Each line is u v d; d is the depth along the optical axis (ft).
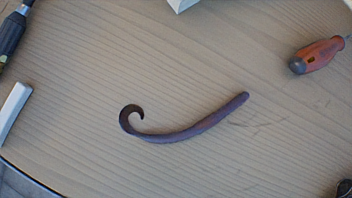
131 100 0.520
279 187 0.553
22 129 0.486
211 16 0.553
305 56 0.498
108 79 0.516
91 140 0.505
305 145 0.567
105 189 0.503
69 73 0.506
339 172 0.579
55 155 0.493
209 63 0.546
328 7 0.602
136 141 0.517
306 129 0.569
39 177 0.485
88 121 0.506
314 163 0.568
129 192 0.509
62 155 0.495
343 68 0.596
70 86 0.505
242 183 0.541
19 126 0.485
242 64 0.556
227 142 0.542
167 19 0.539
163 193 0.518
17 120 0.485
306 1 0.591
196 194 0.527
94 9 0.520
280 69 0.568
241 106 0.550
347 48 0.603
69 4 0.513
